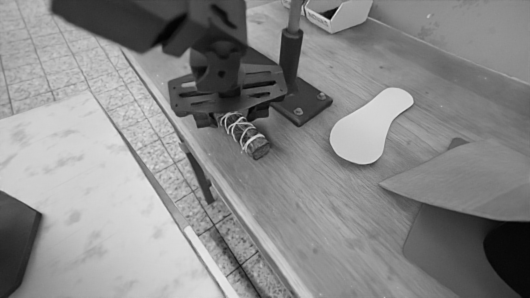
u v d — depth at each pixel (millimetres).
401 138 390
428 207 310
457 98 459
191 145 369
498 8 504
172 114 410
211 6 149
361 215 305
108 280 253
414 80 493
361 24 649
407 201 319
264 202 313
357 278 259
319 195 321
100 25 120
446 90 474
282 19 655
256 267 1074
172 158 1435
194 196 1284
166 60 513
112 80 1894
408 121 415
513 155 351
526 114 433
